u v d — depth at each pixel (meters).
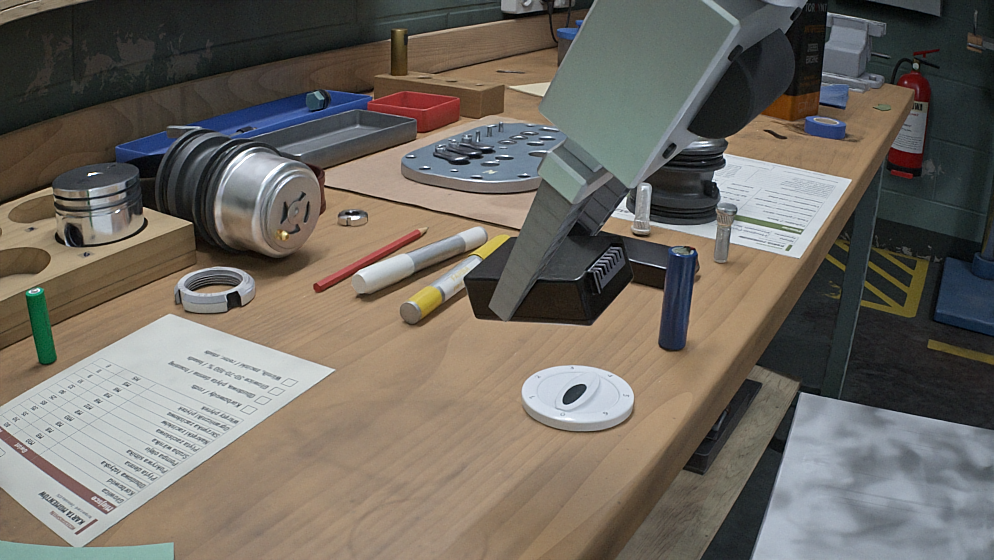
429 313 0.599
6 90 0.795
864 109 1.373
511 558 0.372
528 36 1.687
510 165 0.880
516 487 0.421
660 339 0.560
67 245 0.606
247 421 0.462
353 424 0.467
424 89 1.170
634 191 0.800
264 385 0.499
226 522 0.382
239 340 0.549
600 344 0.564
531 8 1.662
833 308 2.796
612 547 0.416
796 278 0.697
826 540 0.446
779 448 2.031
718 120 0.284
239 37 1.091
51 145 0.846
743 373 0.589
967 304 2.722
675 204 0.775
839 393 1.875
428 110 1.056
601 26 0.270
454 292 0.615
